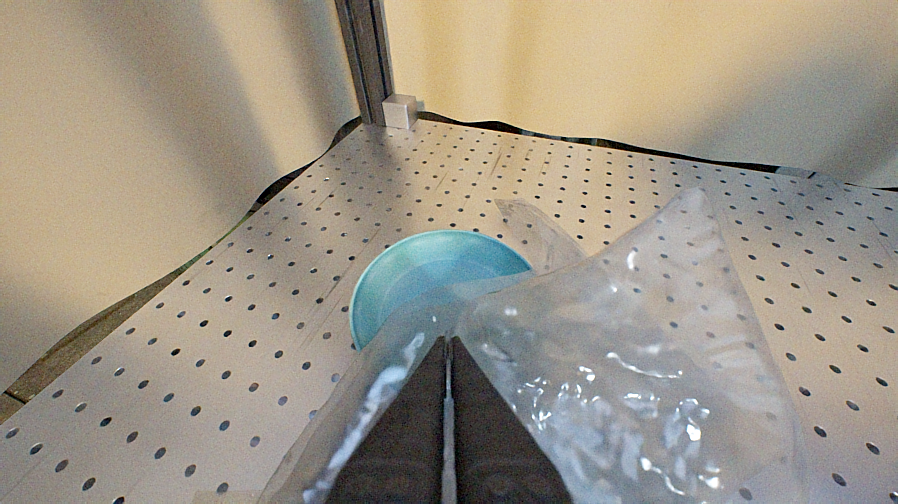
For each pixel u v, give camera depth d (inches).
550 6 13.31
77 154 8.02
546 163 15.46
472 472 2.32
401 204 13.30
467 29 15.00
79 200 8.38
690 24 12.27
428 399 3.39
